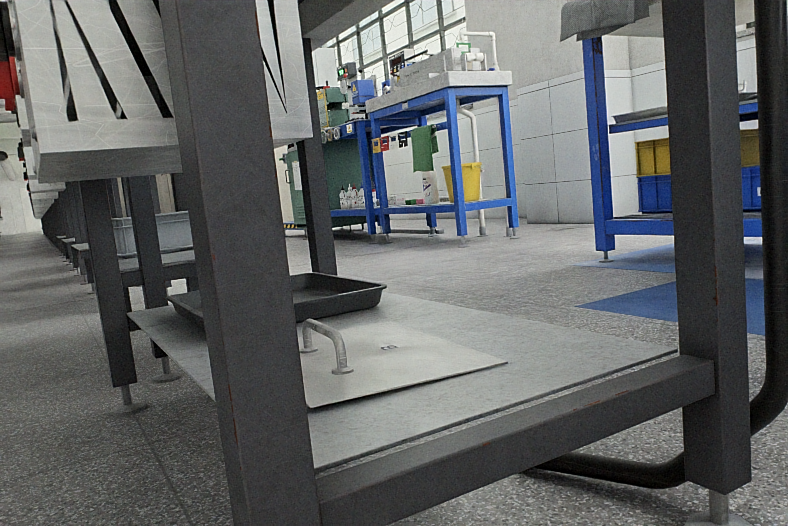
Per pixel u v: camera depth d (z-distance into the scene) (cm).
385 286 89.4
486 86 325.1
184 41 30.1
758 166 202.1
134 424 103.7
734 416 53.9
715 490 54.7
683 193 53.1
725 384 53.0
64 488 81.5
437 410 46.8
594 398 47.0
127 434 99.3
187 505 73.5
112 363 108.0
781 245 53.7
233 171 31.6
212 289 32.1
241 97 31.6
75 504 76.6
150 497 76.5
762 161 53.9
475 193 340.2
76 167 46.3
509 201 336.1
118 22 42.1
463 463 40.4
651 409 49.2
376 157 386.6
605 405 46.6
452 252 306.1
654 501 63.8
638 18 190.3
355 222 476.8
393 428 44.2
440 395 50.0
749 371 98.5
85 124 35.3
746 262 194.6
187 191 33.7
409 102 345.3
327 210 126.0
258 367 32.9
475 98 349.6
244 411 32.6
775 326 55.0
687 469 56.9
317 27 114.9
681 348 55.6
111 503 75.9
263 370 33.0
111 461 89.0
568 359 56.0
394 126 439.0
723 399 53.0
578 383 50.0
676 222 54.1
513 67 476.4
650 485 64.1
